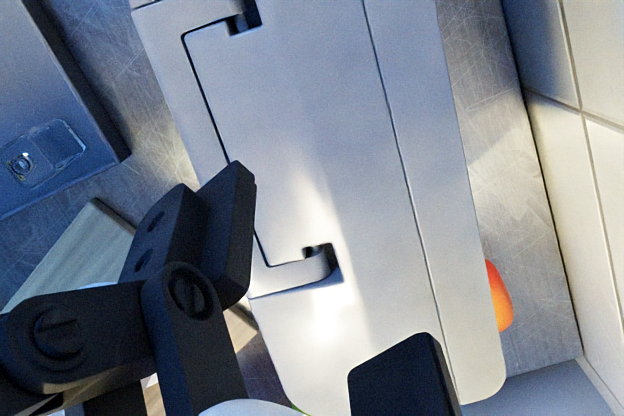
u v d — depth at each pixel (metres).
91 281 0.506
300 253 0.246
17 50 0.434
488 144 0.456
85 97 0.429
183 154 0.468
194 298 0.082
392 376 0.152
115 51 0.436
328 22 0.203
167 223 0.102
